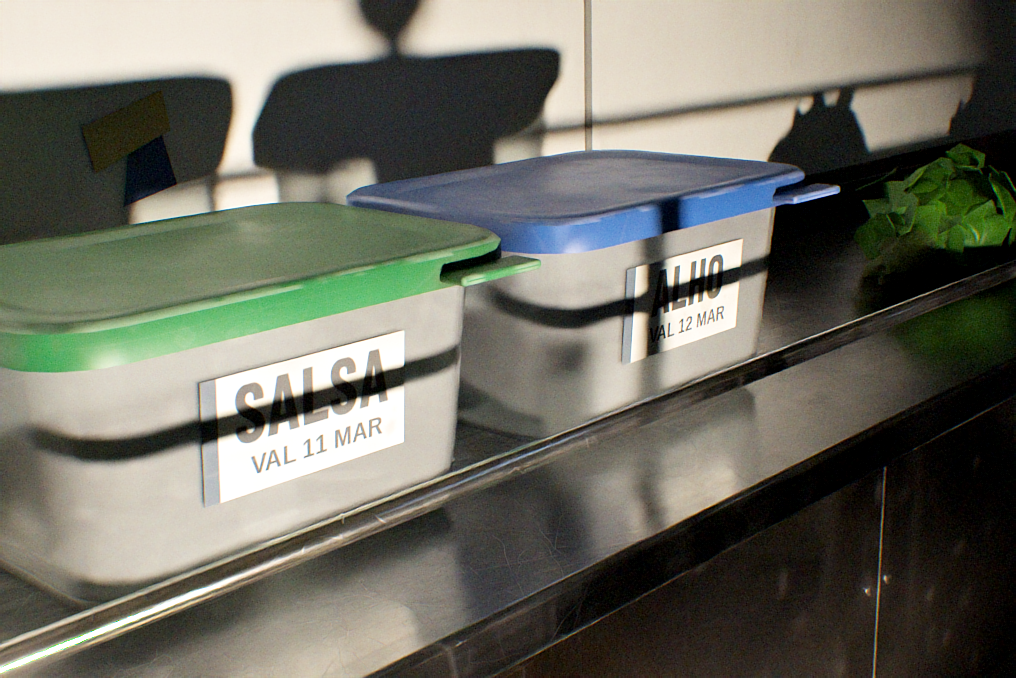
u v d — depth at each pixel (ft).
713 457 1.700
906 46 3.310
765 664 3.297
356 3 2.068
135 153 1.833
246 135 1.963
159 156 1.860
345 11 2.056
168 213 1.890
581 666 2.760
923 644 3.952
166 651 1.242
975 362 2.075
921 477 3.757
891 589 3.737
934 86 3.448
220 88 1.918
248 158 1.972
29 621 1.306
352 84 2.089
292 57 1.999
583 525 1.501
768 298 2.501
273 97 1.986
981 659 4.289
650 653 2.934
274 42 1.971
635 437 1.778
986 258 2.647
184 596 1.043
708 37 2.722
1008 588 4.353
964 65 3.548
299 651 1.236
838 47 3.084
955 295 1.928
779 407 1.885
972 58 3.575
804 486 1.679
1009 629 4.418
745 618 3.194
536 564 1.406
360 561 1.423
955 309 2.392
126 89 1.812
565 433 1.358
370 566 1.410
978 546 4.123
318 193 2.076
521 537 1.473
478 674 1.288
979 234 2.603
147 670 1.209
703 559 1.540
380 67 2.124
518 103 2.360
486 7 2.266
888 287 2.564
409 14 2.148
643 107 2.610
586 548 1.442
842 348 2.166
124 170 1.829
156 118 1.845
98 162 1.794
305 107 2.031
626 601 1.444
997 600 4.303
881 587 3.689
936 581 3.945
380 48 2.117
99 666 1.218
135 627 1.017
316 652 1.234
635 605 2.863
